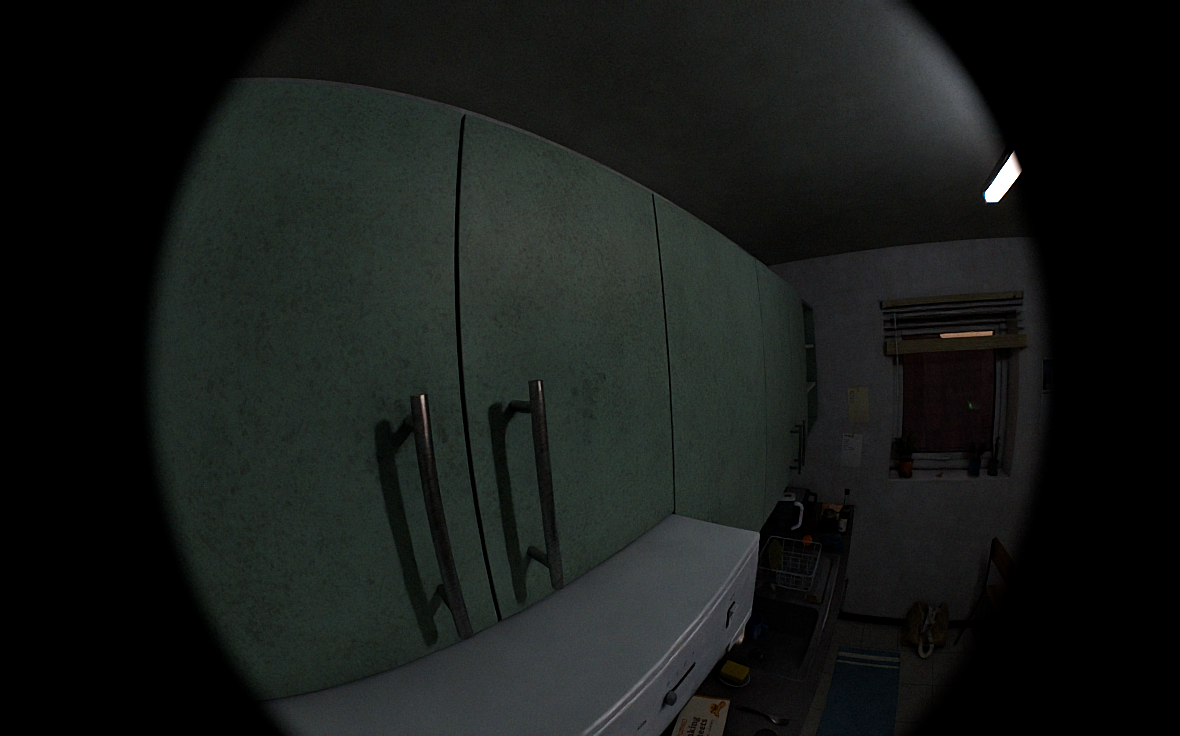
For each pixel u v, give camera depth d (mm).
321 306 168
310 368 163
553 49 441
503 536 266
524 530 282
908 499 1426
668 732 649
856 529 1689
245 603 101
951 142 441
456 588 189
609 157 836
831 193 963
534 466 294
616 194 392
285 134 130
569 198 334
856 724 821
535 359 300
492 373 268
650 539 400
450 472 236
